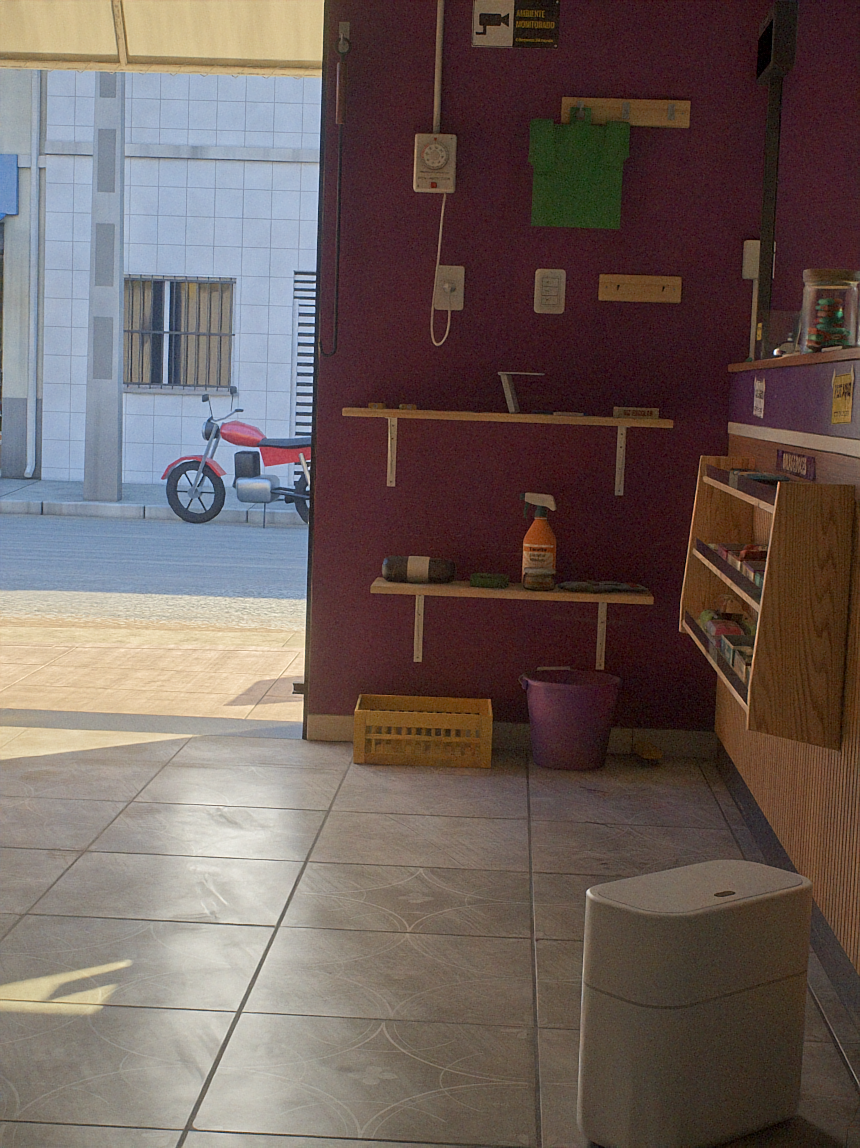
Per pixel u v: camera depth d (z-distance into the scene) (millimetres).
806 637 3042
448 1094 2556
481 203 4914
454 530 5005
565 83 4872
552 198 4872
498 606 5020
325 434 4994
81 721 5226
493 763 4849
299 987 2990
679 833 4144
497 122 4890
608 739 4850
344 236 4938
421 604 5026
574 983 3061
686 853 3962
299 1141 2379
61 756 4741
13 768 4574
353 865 3764
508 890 3616
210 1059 2657
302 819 4146
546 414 4937
